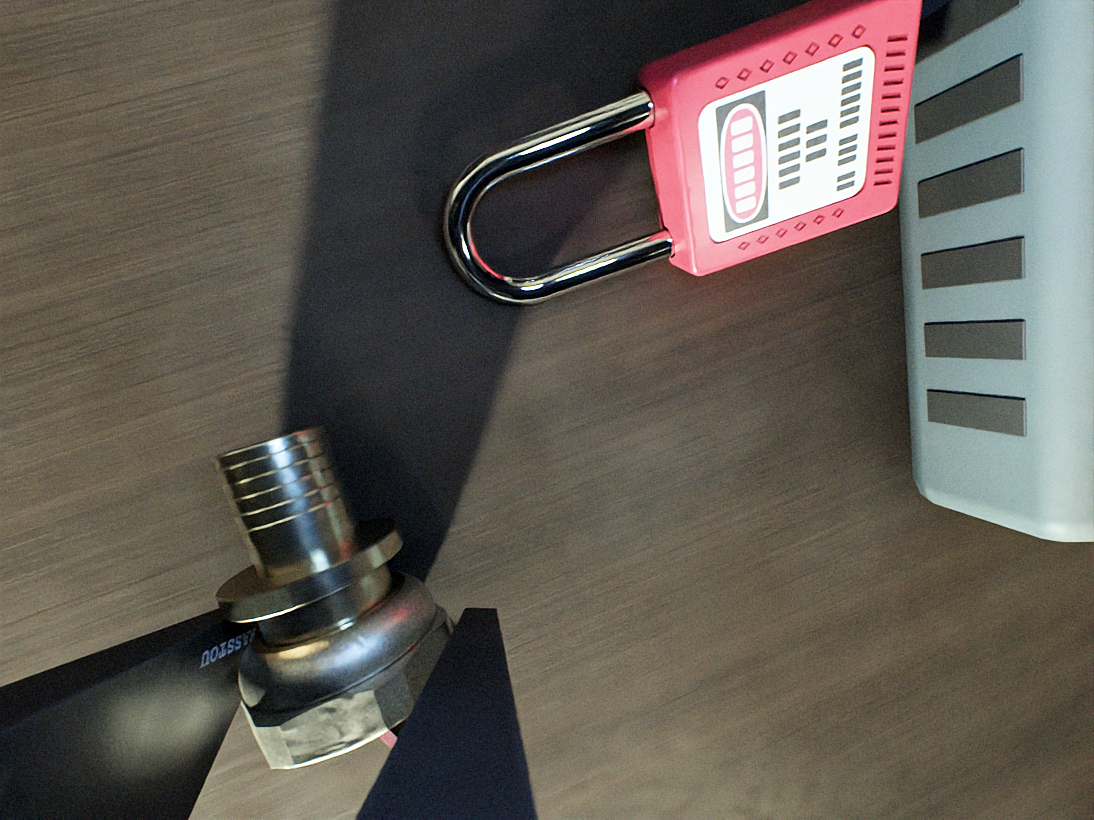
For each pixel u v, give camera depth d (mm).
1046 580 164
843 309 136
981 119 104
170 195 103
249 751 123
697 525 137
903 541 151
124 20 98
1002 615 162
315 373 114
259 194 106
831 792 160
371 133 109
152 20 99
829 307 135
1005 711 169
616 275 115
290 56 104
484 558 127
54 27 96
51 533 108
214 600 116
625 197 121
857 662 154
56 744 64
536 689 135
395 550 99
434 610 106
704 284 128
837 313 136
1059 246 97
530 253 119
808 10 89
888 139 97
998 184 103
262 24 102
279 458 91
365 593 96
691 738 147
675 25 117
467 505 124
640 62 117
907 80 92
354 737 87
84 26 97
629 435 130
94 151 100
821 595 148
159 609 114
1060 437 103
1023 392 107
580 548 132
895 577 152
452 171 113
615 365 126
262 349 111
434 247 114
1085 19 88
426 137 111
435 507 123
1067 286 97
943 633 159
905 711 161
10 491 106
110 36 98
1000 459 114
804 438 139
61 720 65
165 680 83
